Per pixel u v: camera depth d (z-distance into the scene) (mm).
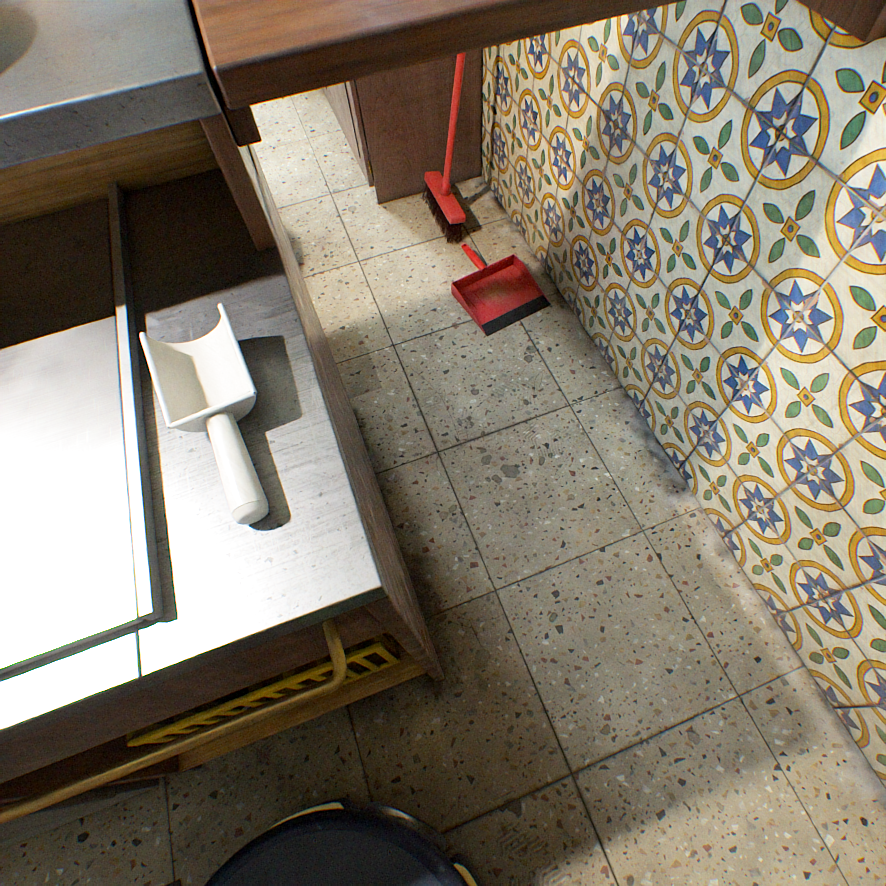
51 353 482
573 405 1493
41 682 354
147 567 374
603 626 1200
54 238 580
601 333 1531
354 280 1772
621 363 1477
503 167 1795
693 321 1117
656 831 1010
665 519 1318
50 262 560
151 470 430
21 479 419
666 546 1284
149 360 429
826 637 1046
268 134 2221
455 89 1517
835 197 732
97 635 358
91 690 350
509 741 1096
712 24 826
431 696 1145
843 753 1058
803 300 838
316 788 1070
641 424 1454
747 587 1227
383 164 1831
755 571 1199
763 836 999
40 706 346
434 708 1133
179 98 403
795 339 879
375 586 376
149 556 381
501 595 1245
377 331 1658
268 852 812
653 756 1071
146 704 475
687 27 874
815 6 629
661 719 1103
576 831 1016
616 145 1163
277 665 532
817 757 1057
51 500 408
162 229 578
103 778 406
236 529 402
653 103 1010
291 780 1078
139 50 412
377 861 801
